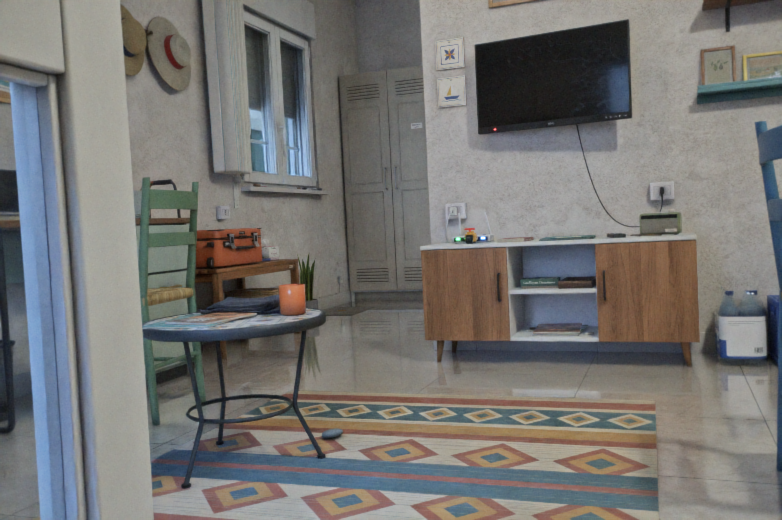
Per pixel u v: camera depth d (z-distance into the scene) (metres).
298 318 2.090
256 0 5.348
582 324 3.706
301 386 3.229
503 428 2.409
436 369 3.450
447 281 3.531
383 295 6.727
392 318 5.411
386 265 6.635
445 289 3.536
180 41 4.345
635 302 3.247
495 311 3.460
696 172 3.510
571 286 3.399
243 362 3.900
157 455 2.326
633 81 3.581
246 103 4.847
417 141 6.470
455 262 3.512
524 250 3.783
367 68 7.149
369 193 6.650
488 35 3.805
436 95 3.916
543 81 3.597
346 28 6.935
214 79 4.666
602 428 2.357
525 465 2.040
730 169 3.461
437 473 2.010
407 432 2.418
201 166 4.702
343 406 2.812
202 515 1.800
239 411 2.837
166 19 4.415
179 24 4.542
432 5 3.896
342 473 2.050
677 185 3.541
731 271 3.484
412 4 6.961
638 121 3.584
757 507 1.698
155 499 1.928
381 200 6.615
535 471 1.988
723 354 3.236
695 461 2.023
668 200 3.558
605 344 3.686
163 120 4.364
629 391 2.844
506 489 1.867
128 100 4.088
